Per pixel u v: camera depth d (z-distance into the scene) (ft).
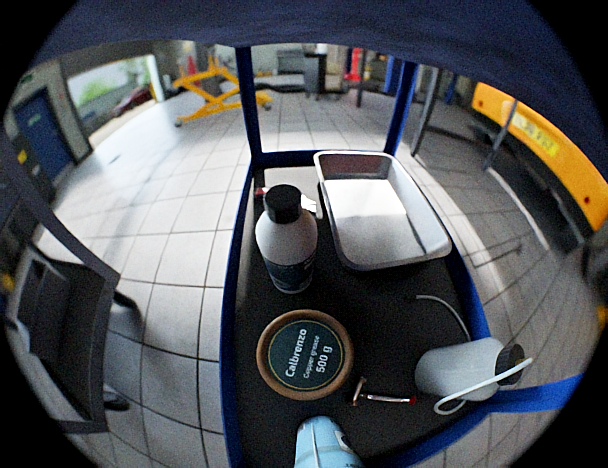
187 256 1.554
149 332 1.017
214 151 2.947
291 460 0.318
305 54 4.471
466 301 0.775
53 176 3.045
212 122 4.238
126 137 5.402
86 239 1.578
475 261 1.472
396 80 7.148
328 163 1.529
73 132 3.809
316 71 4.512
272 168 1.667
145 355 0.869
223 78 15.000
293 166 1.686
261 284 0.950
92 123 22.289
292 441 0.403
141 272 1.385
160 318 1.124
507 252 1.495
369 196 1.418
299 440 0.335
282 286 0.818
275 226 0.550
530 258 1.350
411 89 1.069
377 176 1.610
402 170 1.338
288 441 0.402
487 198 2.271
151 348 0.928
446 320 0.752
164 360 0.892
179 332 1.080
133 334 0.959
